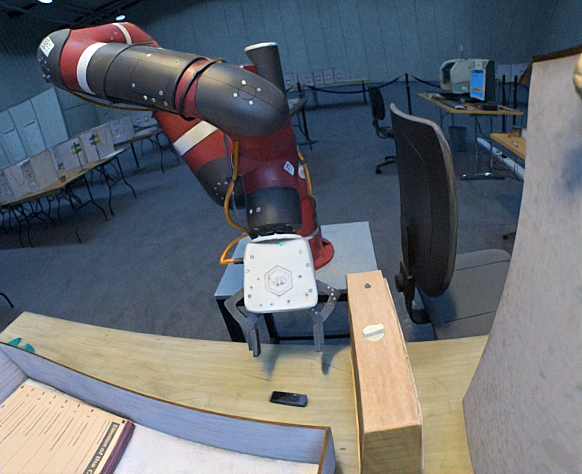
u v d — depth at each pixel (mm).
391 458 248
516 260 232
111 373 521
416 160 643
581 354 136
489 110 2367
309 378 468
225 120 352
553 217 165
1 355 467
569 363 144
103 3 14567
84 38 401
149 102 369
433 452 310
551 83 150
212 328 1710
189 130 595
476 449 273
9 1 11345
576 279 141
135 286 2215
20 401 425
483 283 911
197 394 468
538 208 186
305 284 432
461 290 913
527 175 200
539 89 162
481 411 278
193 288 2078
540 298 182
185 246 2632
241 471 336
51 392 473
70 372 386
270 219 438
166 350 567
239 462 349
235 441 339
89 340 613
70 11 14155
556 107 148
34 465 330
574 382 141
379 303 343
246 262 446
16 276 2784
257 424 295
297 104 3775
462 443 308
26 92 14177
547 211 173
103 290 2236
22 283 2601
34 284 2531
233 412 431
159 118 589
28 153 6419
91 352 577
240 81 340
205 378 497
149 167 5916
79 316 1973
